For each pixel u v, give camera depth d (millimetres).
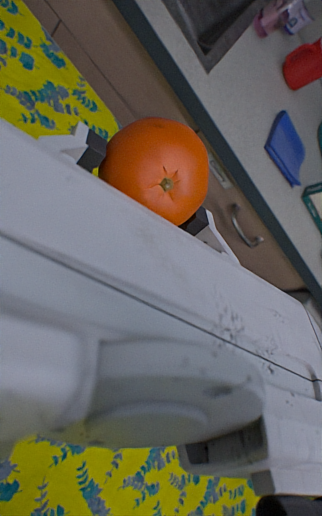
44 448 388
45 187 79
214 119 549
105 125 515
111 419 69
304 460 90
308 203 737
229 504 586
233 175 614
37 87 446
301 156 734
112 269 78
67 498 398
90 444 95
